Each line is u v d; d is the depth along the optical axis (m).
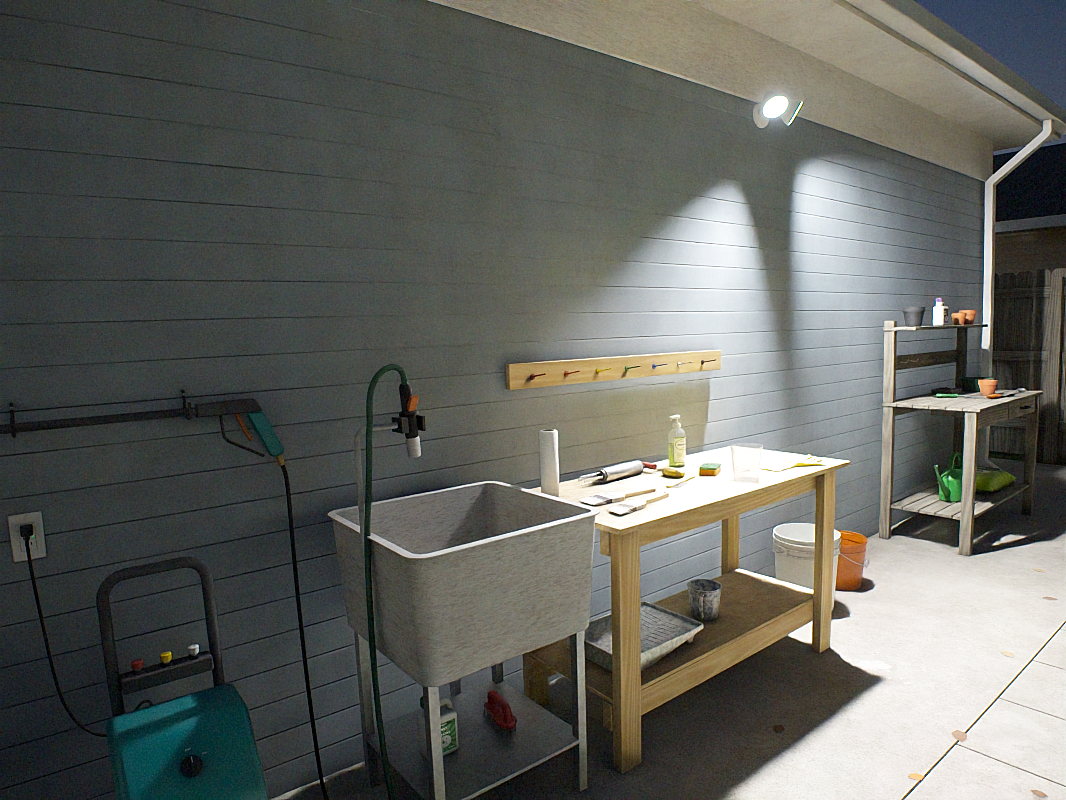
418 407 2.165
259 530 1.880
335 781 2.022
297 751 1.985
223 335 1.789
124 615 1.680
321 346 1.957
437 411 2.209
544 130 2.401
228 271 1.785
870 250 3.939
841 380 3.814
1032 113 4.446
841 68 3.584
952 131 4.564
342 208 1.967
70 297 1.566
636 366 2.635
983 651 2.640
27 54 1.472
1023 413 4.198
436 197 2.154
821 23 3.026
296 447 1.931
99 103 1.571
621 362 2.661
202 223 1.737
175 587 1.752
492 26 2.238
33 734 1.565
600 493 2.298
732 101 3.050
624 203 2.667
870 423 4.071
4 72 1.449
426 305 2.159
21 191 1.489
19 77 1.467
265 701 1.918
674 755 2.099
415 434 1.762
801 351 3.531
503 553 1.661
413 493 2.174
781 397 3.441
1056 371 5.863
